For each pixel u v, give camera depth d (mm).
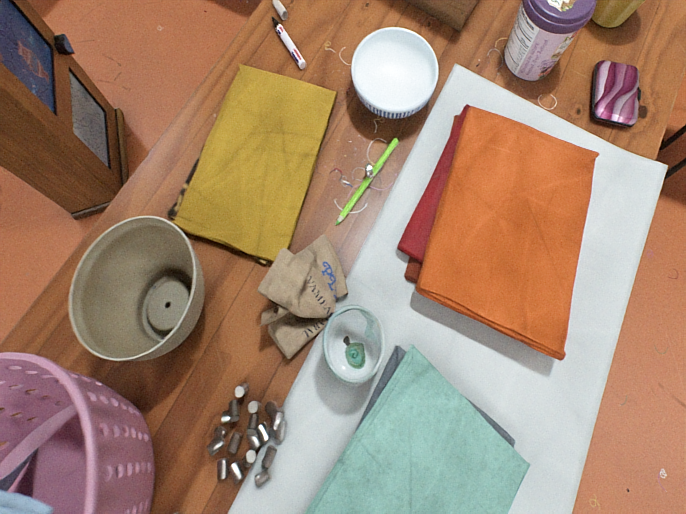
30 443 491
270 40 703
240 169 600
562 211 538
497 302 498
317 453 488
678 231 1391
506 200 543
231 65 687
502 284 505
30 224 1441
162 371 523
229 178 596
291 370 521
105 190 1372
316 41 701
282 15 720
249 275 564
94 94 1412
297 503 471
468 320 538
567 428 489
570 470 472
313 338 534
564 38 584
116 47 1702
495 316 493
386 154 613
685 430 1193
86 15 1760
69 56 1308
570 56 680
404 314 542
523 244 522
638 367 1249
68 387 354
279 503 472
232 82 675
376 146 629
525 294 502
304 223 588
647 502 1135
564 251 519
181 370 523
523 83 664
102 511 346
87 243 584
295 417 502
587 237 573
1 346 538
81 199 1370
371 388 512
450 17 692
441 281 510
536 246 521
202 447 493
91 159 1273
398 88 648
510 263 514
